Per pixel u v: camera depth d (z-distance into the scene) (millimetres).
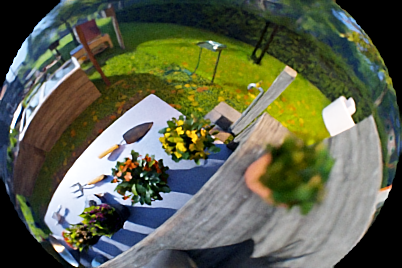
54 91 762
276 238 95
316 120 1732
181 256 98
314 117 1751
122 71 1828
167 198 392
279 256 58
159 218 355
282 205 94
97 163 412
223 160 469
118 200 363
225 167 186
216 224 146
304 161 91
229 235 137
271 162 105
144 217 349
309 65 1894
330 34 8294
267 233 119
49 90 732
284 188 88
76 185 349
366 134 56
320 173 90
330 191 83
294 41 1738
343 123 1235
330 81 1752
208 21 2478
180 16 2776
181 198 397
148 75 1799
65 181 340
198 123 348
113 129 483
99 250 209
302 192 70
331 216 52
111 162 423
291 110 1724
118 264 76
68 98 1044
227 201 163
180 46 2273
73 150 1171
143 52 2155
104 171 403
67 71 877
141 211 358
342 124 1264
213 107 1604
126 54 2127
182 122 334
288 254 52
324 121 1741
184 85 1726
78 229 163
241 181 178
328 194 83
